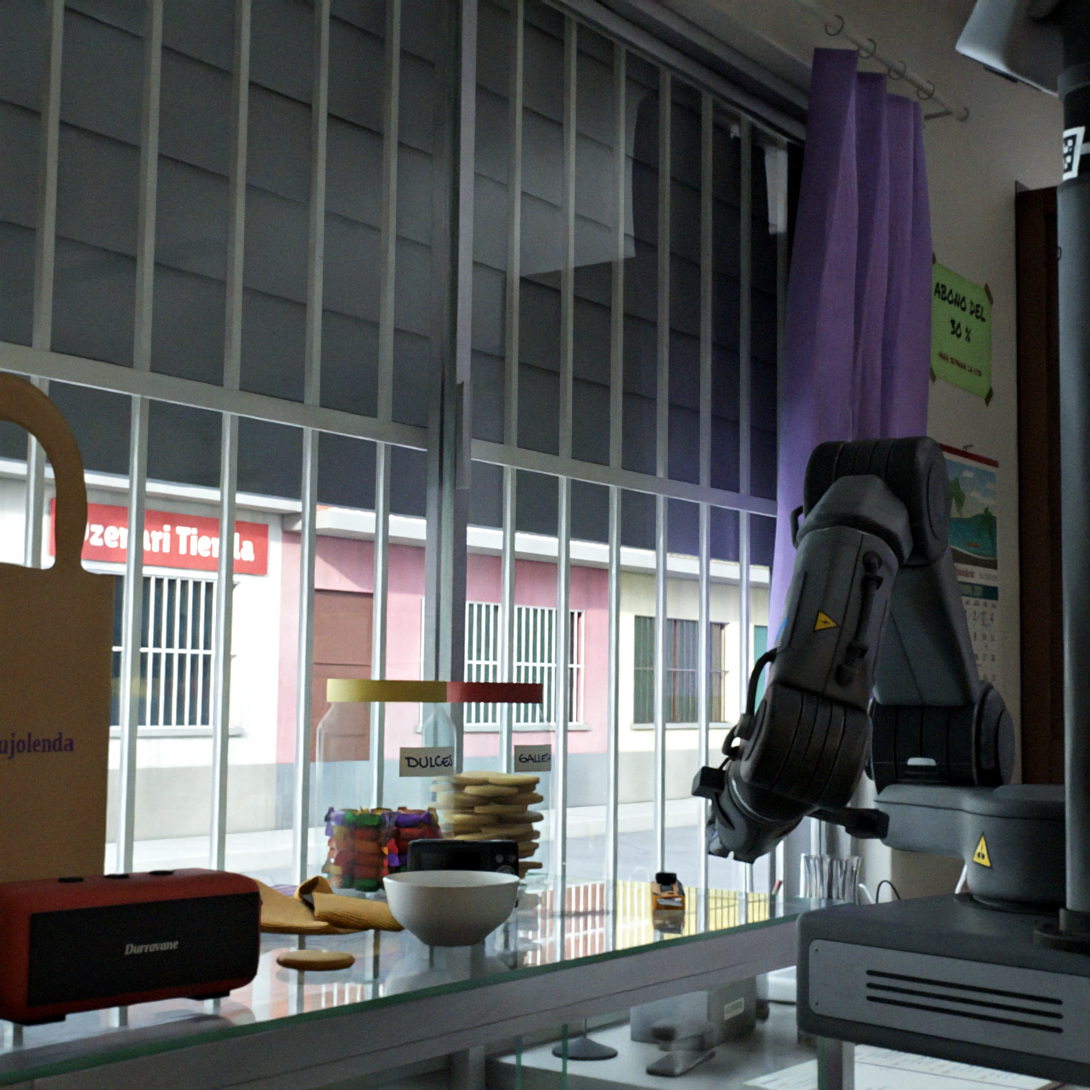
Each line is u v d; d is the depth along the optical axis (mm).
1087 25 1025
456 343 1934
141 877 970
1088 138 1014
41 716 1130
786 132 2664
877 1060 1751
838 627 1052
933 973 1040
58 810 1140
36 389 1130
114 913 924
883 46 2752
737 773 1073
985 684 1295
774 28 2452
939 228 2906
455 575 1914
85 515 1168
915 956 1051
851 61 2449
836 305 2482
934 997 1039
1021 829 1139
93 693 1169
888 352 2602
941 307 2895
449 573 1913
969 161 3027
